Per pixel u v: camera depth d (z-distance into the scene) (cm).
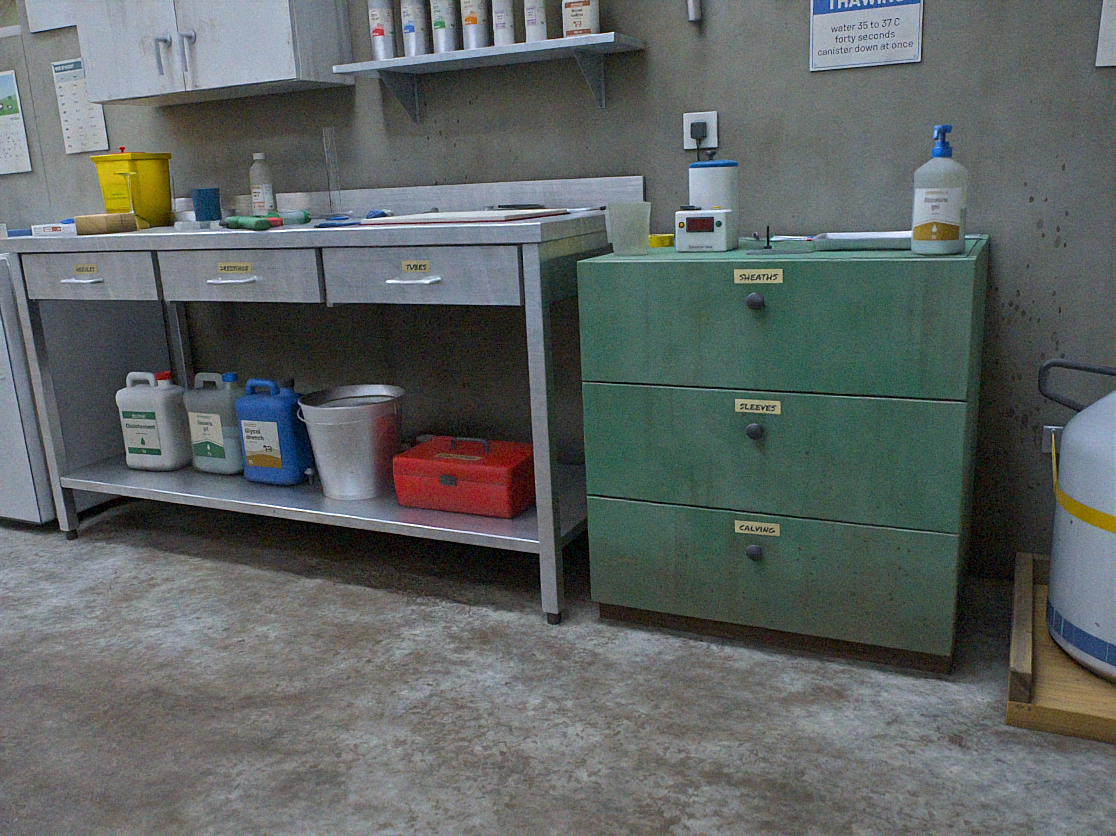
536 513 233.5
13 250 265.4
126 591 249.9
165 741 180.2
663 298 191.6
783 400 186.1
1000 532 227.6
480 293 205.9
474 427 285.6
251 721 185.6
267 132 291.9
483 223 203.8
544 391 204.7
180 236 237.1
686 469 198.7
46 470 293.5
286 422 259.4
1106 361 209.0
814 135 223.8
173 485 270.8
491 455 237.6
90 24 279.1
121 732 183.9
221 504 256.9
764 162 230.2
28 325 272.8
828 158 223.7
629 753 169.3
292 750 175.3
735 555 198.7
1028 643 177.8
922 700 181.1
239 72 260.1
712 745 170.4
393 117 271.5
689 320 190.4
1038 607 204.7
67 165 332.6
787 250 187.3
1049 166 204.6
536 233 194.7
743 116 229.7
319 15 258.5
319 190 288.8
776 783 159.0
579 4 228.3
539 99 251.1
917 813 149.9
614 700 186.6
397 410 248.9
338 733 180.1
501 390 278.3
